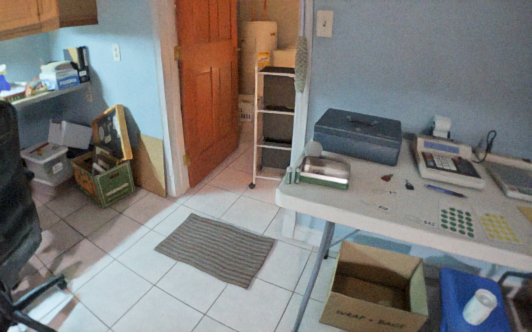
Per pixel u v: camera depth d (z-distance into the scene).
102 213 1.772
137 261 1.387
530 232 0.437
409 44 0.877
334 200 0.647
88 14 1.665
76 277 1.254
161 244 1.499
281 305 1.120
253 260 1.381
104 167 1.925
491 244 0.435
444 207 0.572
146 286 1.234
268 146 1.842
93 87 2.053
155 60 1.571
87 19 1.673
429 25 0.808
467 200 0.586
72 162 1.909
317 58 1.102
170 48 1.566
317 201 0.648
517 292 0.870
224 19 1.996
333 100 1.134
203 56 1.838
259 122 3.360
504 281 0.903
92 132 2.311
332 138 0.871
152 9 1.440
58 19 1.486
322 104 1.168
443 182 0.677
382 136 0.783
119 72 1.812
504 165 0.734
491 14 0.667
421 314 0.755
